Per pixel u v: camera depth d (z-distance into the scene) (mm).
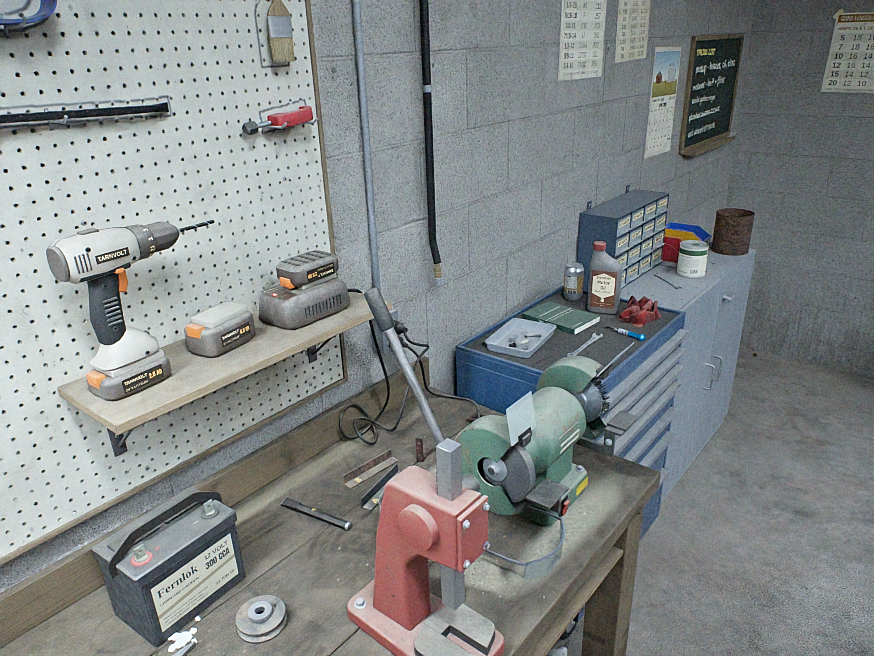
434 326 1898
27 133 964
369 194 1547
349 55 1425
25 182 977
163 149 1127
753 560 2430
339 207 1506
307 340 1220
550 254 2332
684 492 2801
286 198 1353
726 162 3649
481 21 1739
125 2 1025
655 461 2243
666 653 2081
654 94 2691
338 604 1155
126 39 1039
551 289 2402
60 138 999
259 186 1300
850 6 3157
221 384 1093
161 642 1088
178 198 1170
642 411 1923
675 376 2097
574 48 2127
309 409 1584
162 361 1075
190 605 1122
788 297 3782
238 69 1201
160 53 1085
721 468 2944
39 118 945
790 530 2567
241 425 1402
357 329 1649
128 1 1028
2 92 928
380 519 1001
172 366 1135
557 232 2337
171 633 1102
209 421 1335
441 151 1737
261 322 1301
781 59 3410
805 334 3791
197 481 1379
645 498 1423
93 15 1018
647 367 1878
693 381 2623
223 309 1193
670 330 2033
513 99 1935
